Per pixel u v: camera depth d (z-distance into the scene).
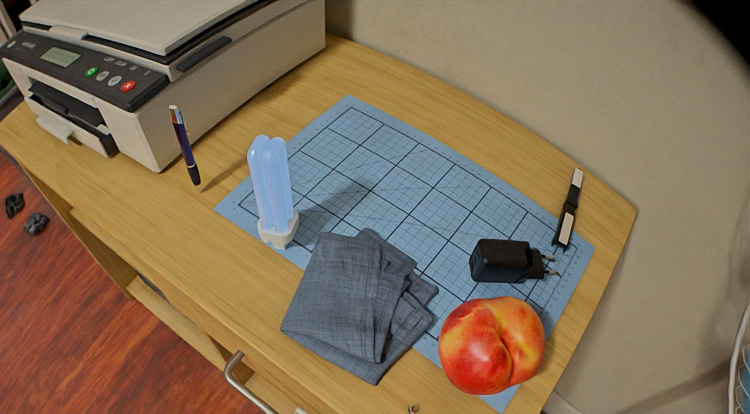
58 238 1.324
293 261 0.462
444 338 0.383
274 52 0.489
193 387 1.190
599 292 0.461
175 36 0.360
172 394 1.185
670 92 0.335
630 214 0.495
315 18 0.490
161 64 0.381
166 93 0.407
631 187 0.493
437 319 0.446
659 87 0.342
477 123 0.526
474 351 0.360
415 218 0.478
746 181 0.334
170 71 0.387
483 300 0.377
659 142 0.403
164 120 0.435
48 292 1.269
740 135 0.298
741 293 0.455
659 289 0.590
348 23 0.562
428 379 0.433
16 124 0.546
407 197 0.486
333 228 0.473
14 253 1.314
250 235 0.474
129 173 0.501
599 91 0.411
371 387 0.430
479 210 0.483
